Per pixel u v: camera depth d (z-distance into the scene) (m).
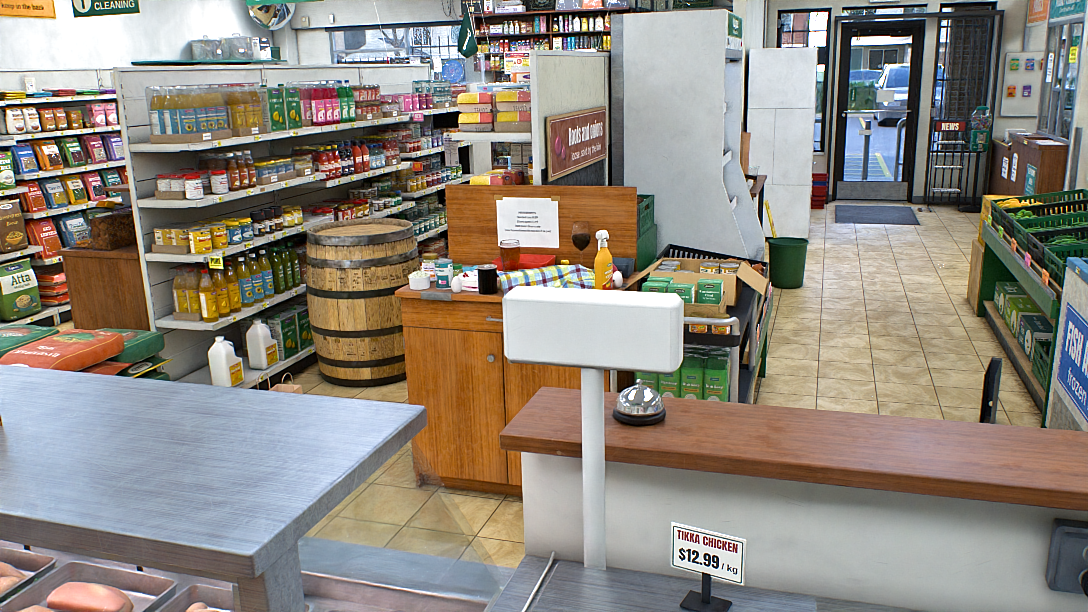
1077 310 3.670
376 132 6.834
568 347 1.169
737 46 5.224
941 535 1.309
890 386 4.792
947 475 1.193
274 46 12.774
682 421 1.403
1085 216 4.936
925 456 1.253
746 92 8.725
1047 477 1.177
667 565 1.463
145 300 4.641
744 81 8.468
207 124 4.469
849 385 4.825
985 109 9.874
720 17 4.604
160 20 10.582
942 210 10.321
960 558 1.310
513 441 1.376
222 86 4.693
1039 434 1.313
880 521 1.332
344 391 4.961
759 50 8.326
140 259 4.580
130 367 4.413
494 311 3.425
